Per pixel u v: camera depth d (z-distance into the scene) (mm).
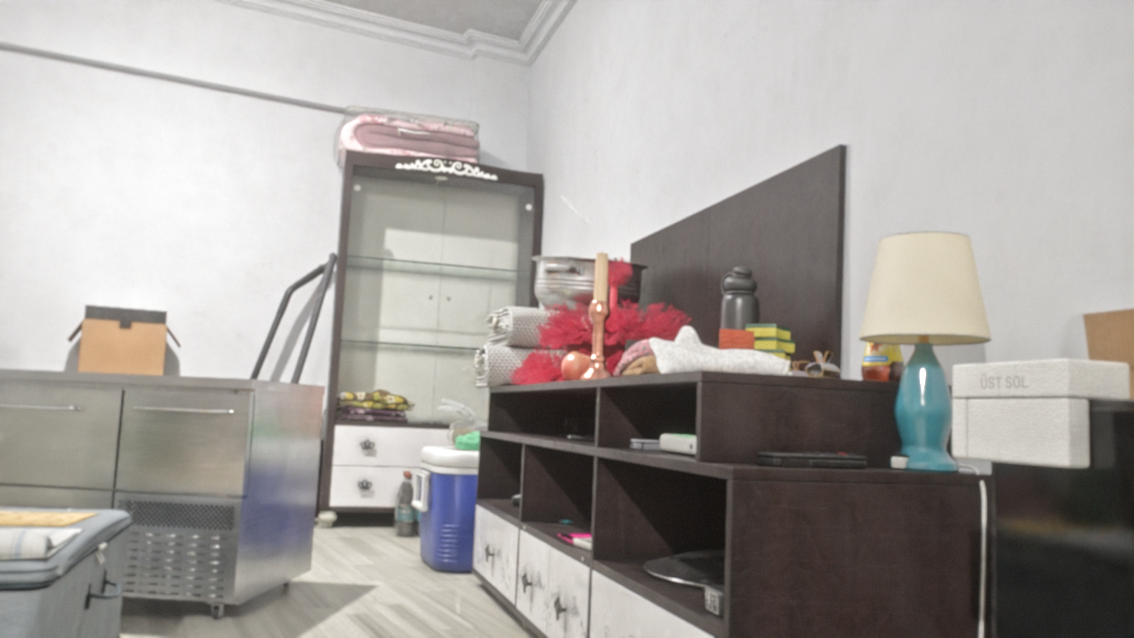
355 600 2598
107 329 3887
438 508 3105
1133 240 1281
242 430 2286
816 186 2059
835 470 1297
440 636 2229
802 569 1267
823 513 1284
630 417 1839
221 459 2282
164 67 4239
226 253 4369
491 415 2851
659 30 3143
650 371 1651
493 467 2949
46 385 2370
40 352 3982
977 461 1541
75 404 2326
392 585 2841
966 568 1347
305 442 2694
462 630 2299
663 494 1846
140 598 2502
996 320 1523
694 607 1374
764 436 1390
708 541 1866
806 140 2152
